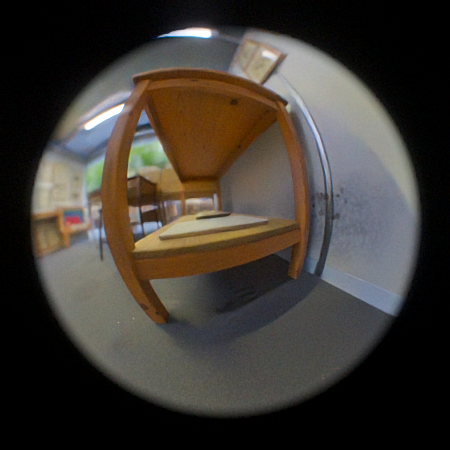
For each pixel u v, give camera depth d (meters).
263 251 0.222
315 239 0.280
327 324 0.075
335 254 0.194
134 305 0.173
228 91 0.135
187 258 0.168
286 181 0.385
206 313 0.209
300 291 0.226
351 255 0.135
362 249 0.100
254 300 0.246
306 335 0.082
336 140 0.115
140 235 1.273
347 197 0.146
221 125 0.368
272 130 0.352
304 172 0.231
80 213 0.693
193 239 0.208
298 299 0.198
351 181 0.121
